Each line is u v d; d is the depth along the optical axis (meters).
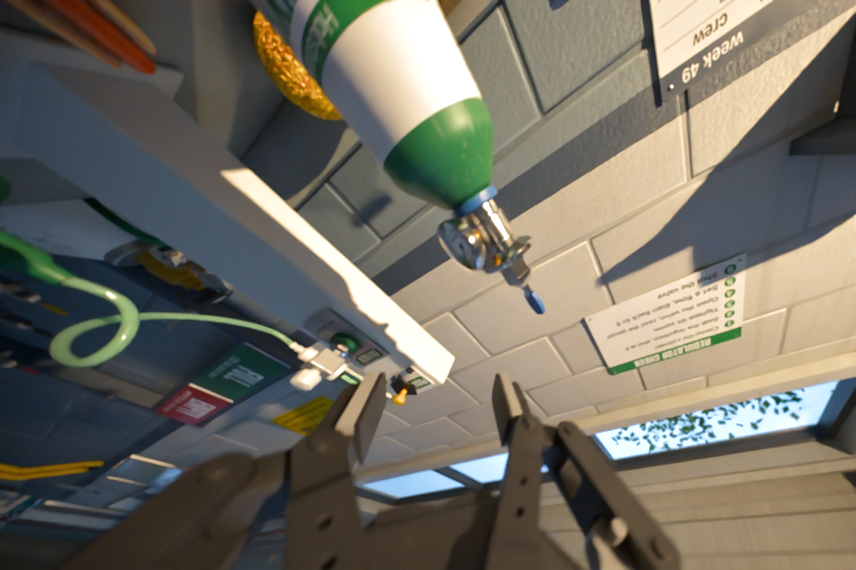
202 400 0.888
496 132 0.405
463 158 0.133
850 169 0.429
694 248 0.530
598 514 0.081
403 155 0.124
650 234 0.512
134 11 0.202
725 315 0.644
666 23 0.321
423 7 0.105
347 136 0.390
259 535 3.268
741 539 1.352
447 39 0.115
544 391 0.910
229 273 0.308
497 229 0.172
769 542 1.296
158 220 0.265
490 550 0.050
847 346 0.719
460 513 0.062
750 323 0.667
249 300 0.653
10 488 1.939
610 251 0.539
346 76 0.105
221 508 0.053
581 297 0.623
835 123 0.367
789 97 0.370
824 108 0.378
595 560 0.069
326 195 0.476
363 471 1.560
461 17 0.307
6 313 0.501
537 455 0.084
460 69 0.121
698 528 1.468
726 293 0.598
